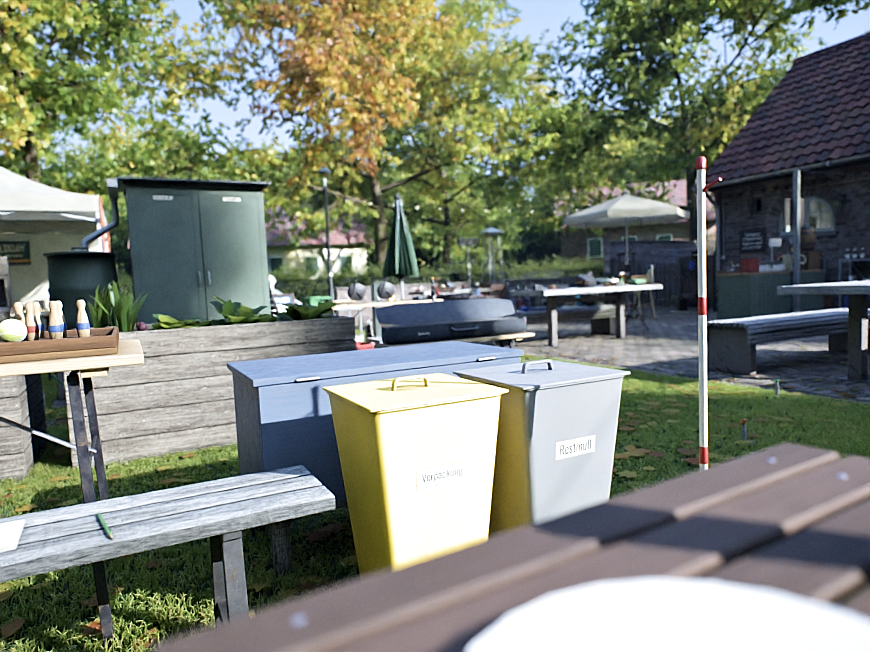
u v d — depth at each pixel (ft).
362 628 1.071
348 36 74.110
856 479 1.687
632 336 28.775
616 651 0.934
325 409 6.155
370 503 4.864
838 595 1.134
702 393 4.544
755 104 65.915
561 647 0.930
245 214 18.969
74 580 6.246
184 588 5.997
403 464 4.638
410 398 4.772
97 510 4.268
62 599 5.827
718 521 1.446
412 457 4.666
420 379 5.701
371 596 1.169
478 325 15.230
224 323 12.061
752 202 40.806
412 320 15.101
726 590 1.050
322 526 7.468
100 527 3.951
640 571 1.220
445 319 15.513
